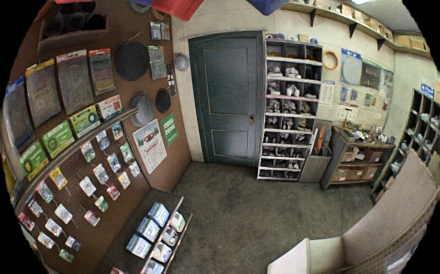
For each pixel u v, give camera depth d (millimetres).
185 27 1424
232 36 1376
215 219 1496
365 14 552
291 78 1230
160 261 892
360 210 1102
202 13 1285
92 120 560
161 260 847
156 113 1529
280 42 1114
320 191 1643
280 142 1706
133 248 600
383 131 1237
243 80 1663
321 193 1606
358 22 617
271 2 450
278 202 1632
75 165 541
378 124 1251
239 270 906
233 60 1562
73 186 496
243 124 1959
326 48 1121
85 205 564
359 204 1194
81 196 548
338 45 1047
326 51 1117
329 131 1510
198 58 1629
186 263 974
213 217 1523
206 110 1991
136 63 989
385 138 1003
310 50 1220
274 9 563
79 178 562
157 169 1596
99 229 624
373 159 1213
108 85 798
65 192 415
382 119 1182
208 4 1202
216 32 1365
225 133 2122
